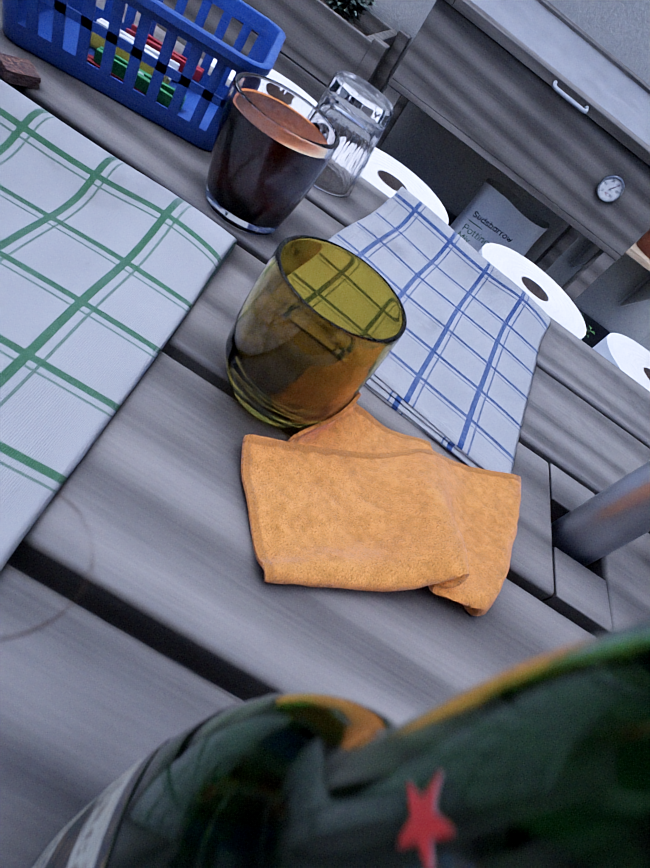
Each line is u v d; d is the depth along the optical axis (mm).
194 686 214
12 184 325
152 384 294
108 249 332
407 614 287
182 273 350
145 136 447
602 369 655
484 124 1474
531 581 357
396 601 289
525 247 1814
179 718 204
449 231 607
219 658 229
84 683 196
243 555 259
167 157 444
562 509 429
